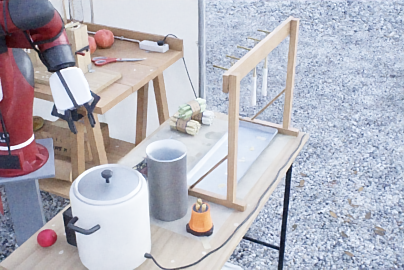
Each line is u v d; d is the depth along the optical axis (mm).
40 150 1881
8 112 1702
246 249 2434
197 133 1934
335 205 2716
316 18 5118
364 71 4085
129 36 2432
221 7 5431
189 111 1908
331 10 5352
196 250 1417
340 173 2944
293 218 2620
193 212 1444
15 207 1881
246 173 1717
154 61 2243
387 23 4978
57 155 2562
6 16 1354
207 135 1922
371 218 2621
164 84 2416
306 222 2599
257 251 2443
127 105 2789
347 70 4103
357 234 2513
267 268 2333
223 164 1761
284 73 4072
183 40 2429
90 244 1291
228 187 1535
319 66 4184
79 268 1365
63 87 1502
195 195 1608
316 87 3858
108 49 2362
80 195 1257
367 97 3716
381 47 4512
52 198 2798
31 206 1896
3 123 1697
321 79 3972
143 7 2453
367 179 2894
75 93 1504
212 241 1447
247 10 5323
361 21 5025
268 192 1632
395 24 4924
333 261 2369
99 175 1327
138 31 2408
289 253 2414
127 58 2273
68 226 1242
